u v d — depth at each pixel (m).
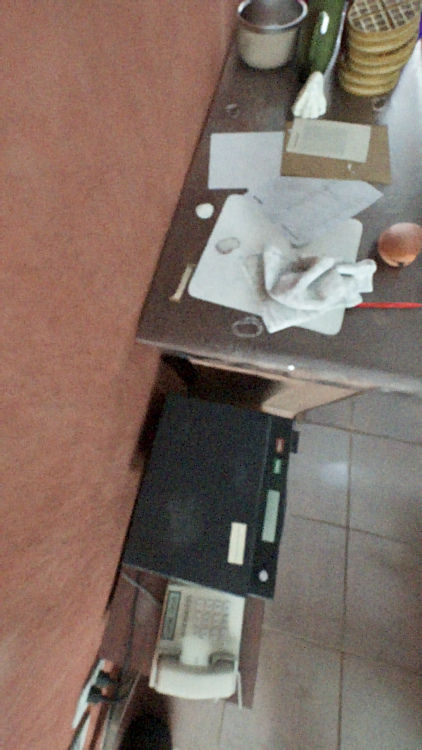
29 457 0.292
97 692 0.596
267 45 0.688
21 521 0.298
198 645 0.555
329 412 1.183
